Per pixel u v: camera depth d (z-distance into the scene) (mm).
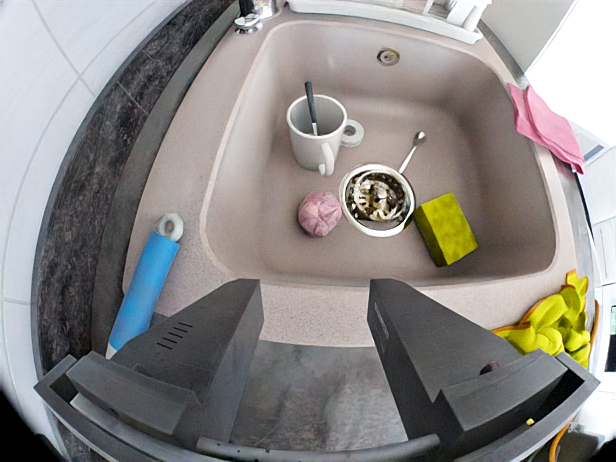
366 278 292
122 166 179
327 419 112
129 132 183
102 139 145
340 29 302
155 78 206
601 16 159
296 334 136
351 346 135
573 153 213
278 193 350
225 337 58
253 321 84
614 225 752
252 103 251
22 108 56
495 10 516
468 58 309
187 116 204
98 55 124
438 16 317
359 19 303
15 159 58
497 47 342
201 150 188
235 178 225
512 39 479
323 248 326
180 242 155
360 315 143
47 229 86
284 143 385
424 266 316
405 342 58
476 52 301
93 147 135
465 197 363
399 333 63
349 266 312
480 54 301
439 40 299
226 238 204
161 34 189
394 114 432
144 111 201
